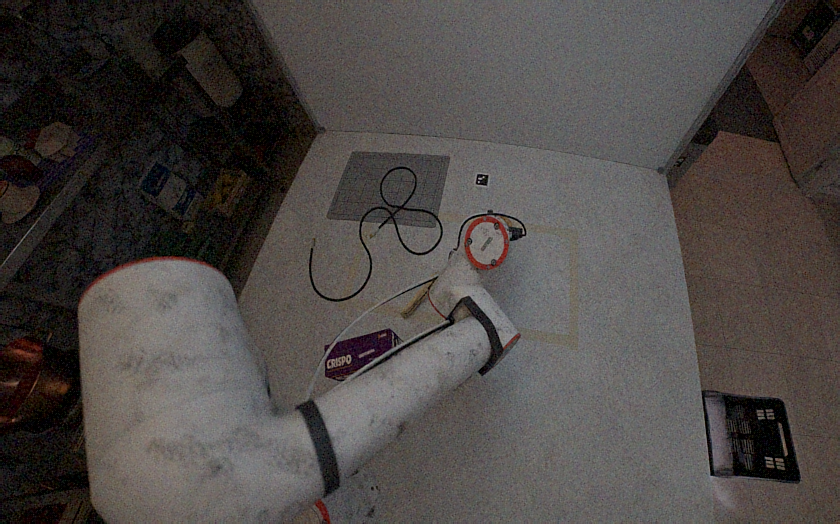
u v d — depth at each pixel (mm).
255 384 214
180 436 151
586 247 874
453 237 886
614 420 685
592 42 693
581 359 745
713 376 1422
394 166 999
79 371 987
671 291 817
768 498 1192
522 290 820
